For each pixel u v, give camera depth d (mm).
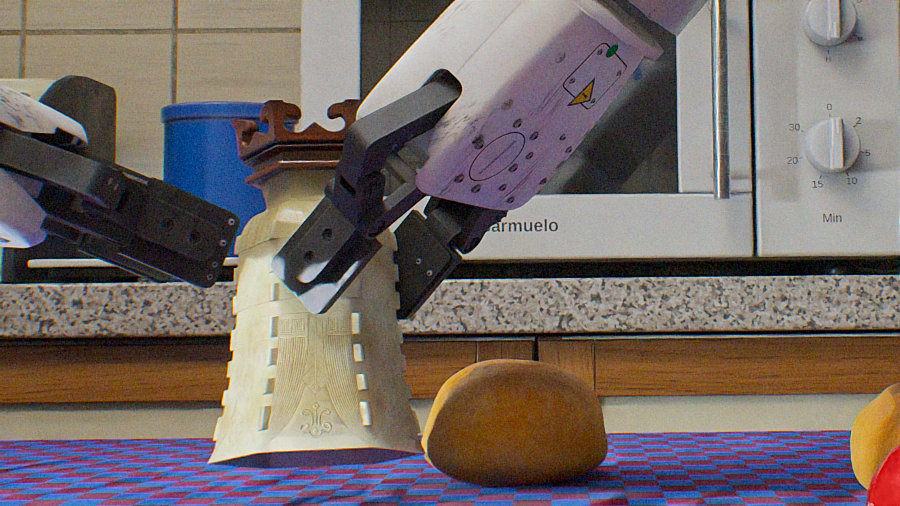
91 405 1121
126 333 1100
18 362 1117
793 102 1179
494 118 620
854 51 1184
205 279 628
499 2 620
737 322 1104
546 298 1105
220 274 1189
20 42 1574
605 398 1124
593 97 665
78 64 1571
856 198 1173
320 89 1177
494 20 619
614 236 1168
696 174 1173
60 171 561
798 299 1106
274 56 1573
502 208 689
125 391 1116
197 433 1119
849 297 1107
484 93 615
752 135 1198
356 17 1183
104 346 1119
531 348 1121
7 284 1104
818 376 1121
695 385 1120
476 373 741
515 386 725
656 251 1167
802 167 1175
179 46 1574
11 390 1115
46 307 1101
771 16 1186
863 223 1171
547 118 647
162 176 1560
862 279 1108
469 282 1105
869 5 1187
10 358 1117
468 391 731
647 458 839
